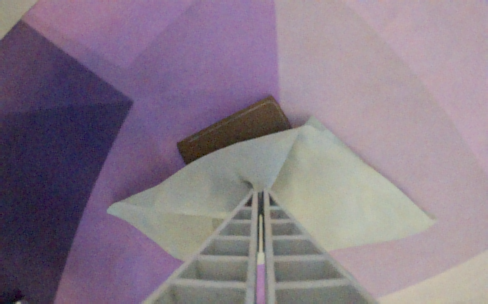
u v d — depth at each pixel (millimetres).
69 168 241
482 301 234
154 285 254
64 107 232
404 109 211
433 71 203
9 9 196
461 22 192
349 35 205
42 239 258
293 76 214
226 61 216
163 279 252
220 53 216
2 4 183
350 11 202
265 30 210
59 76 228
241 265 92
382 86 210
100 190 242
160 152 232
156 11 213
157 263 249
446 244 226
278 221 120
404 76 207
